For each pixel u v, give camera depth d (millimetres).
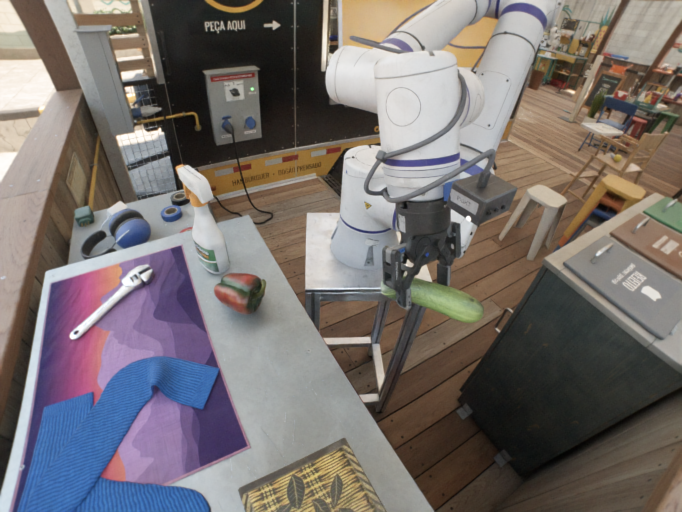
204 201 571
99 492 371
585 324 842
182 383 499
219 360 543
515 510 925
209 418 465
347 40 2191
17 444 406
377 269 906
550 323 949
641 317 732
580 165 3859
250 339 581
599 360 826
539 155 3935
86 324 554
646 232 1042
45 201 824
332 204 2683
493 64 688
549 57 7449
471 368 1637
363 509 306
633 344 734
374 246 870
